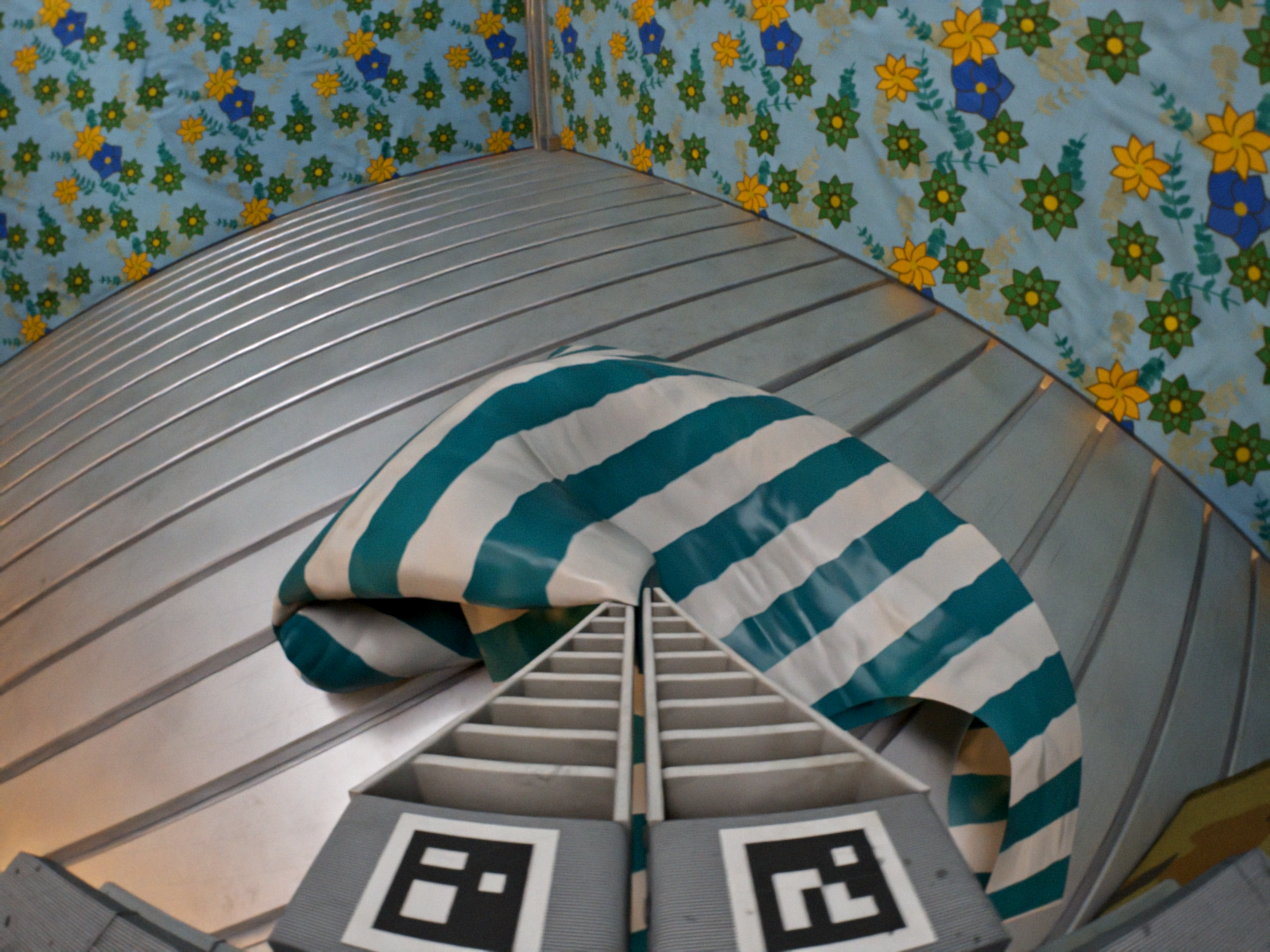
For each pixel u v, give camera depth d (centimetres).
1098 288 28.5
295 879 13.1
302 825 14.6
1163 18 13.4
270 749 16.4
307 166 64.2
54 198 38.8
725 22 43.9
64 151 36.2
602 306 39.5
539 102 77.1
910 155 37.1
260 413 31.2
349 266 48.1
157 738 15.7
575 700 7.5
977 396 32.7
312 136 61.5
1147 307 25.5
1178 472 27.3
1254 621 18.1
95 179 42.3
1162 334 25.2
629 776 5.7
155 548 22.9
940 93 31.4
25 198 35.1
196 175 53.3
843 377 33.5
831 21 34.9
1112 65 18.7
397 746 17.2
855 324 38.7
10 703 14.4
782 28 39.3
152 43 36.1
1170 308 23.8
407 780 5.7
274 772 16.8
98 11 27.1
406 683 19.1
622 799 5.3
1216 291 20.0
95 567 21.5
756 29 41.6
